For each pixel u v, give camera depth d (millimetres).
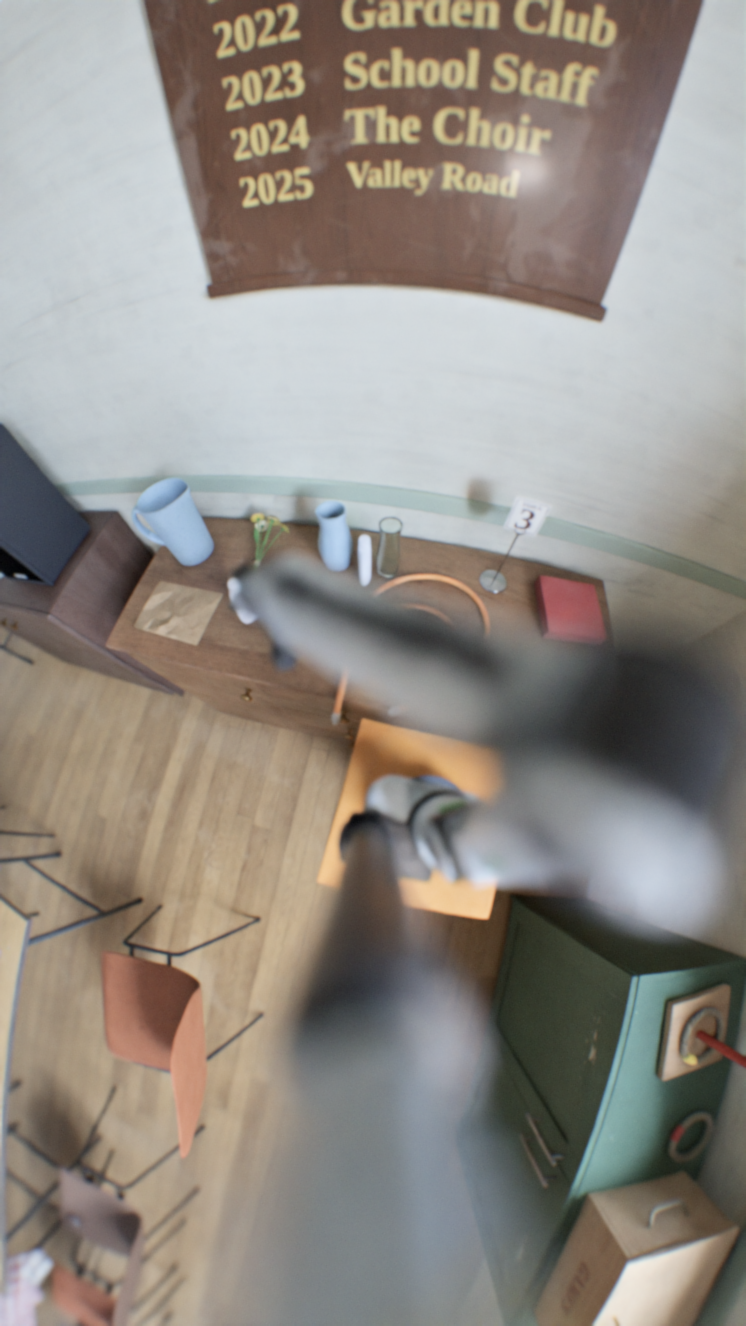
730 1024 327
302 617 161
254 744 1442
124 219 239
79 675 1599
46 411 580
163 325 415
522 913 967
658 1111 267
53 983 903
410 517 799
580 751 58
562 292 283
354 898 117
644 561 680
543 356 386
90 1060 753
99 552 891
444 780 566
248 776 1381
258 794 1349
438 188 205
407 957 69
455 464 628
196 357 478
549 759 62
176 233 272
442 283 314
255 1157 609
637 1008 398
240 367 497
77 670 1613
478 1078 716
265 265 317
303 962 78
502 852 149
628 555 683
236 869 1211
